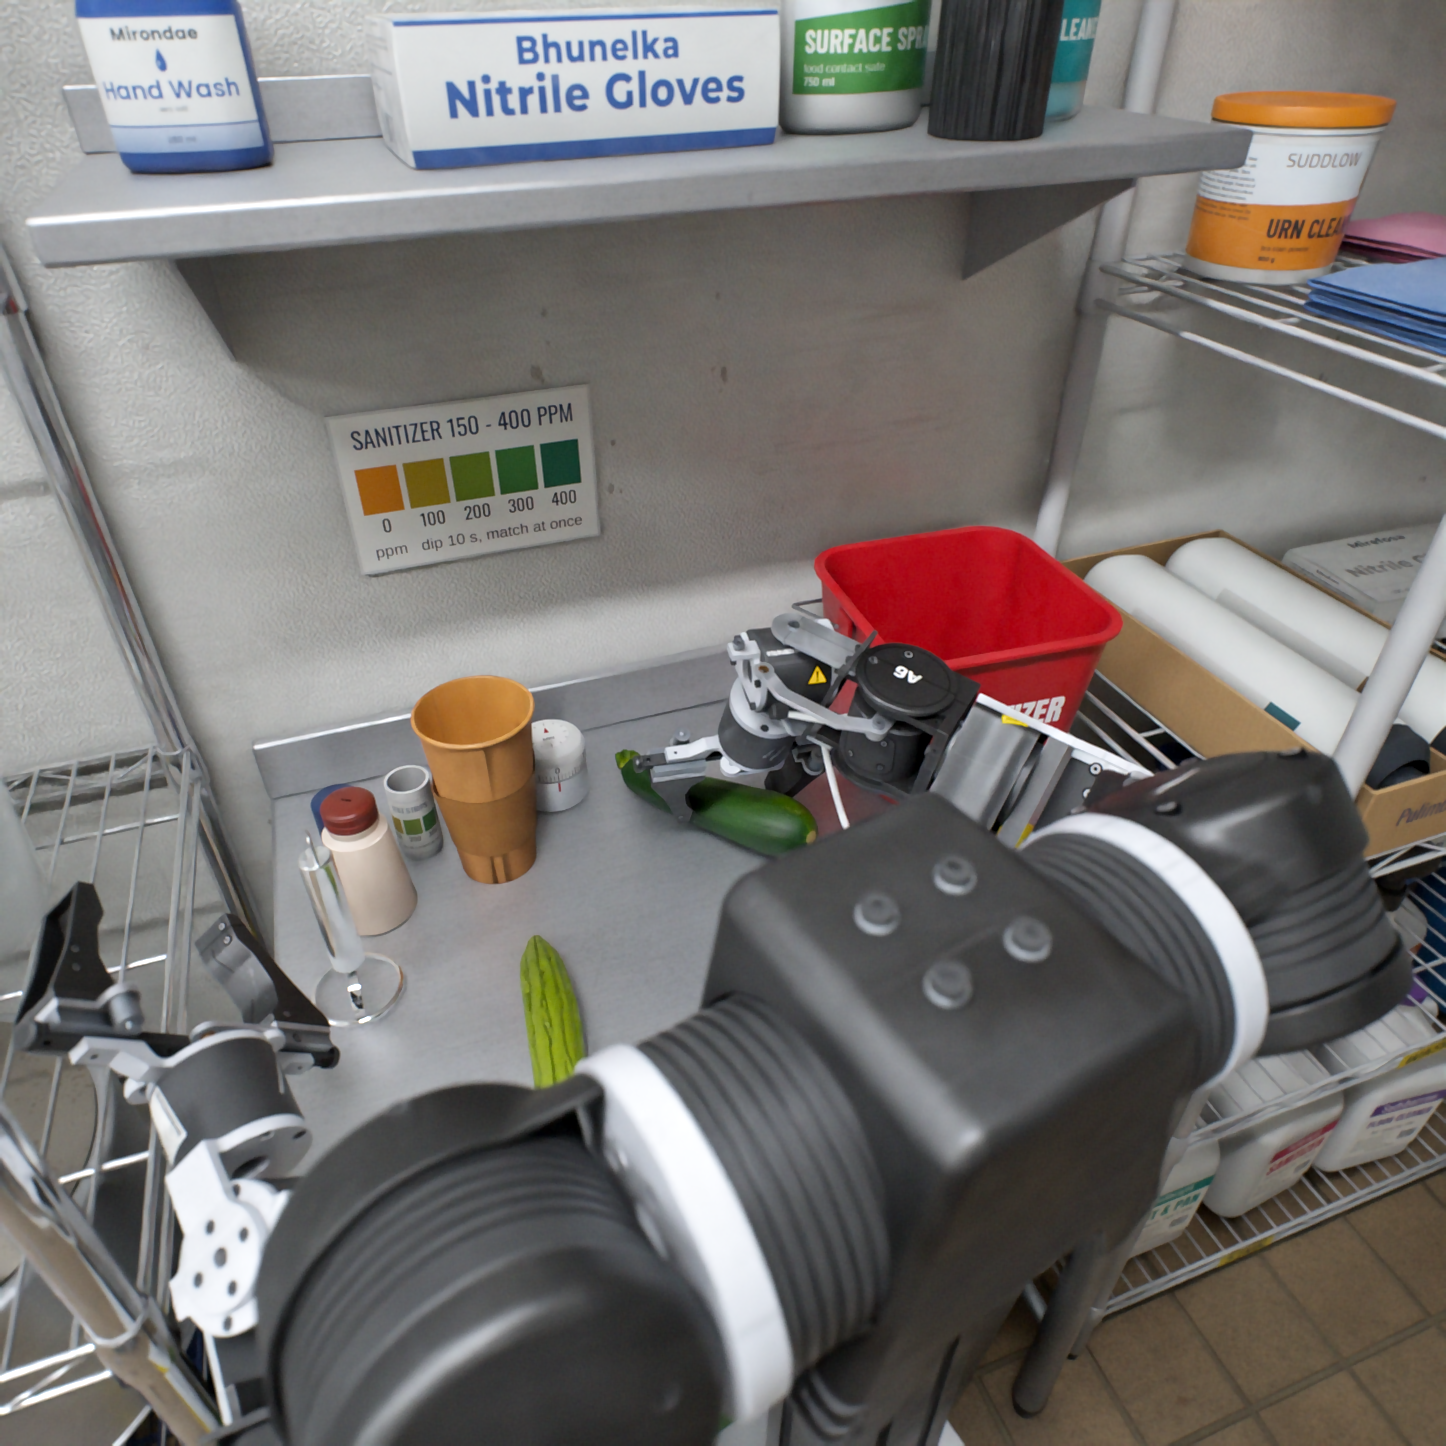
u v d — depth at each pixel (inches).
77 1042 16.96
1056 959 11.09
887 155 21.81
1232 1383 50.80
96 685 31.23
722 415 33.29
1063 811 23.45
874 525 37.88
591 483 32.87
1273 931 13.58
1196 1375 51.04
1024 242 30.07
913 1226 10.06
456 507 31.78
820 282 31.89
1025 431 37.83
